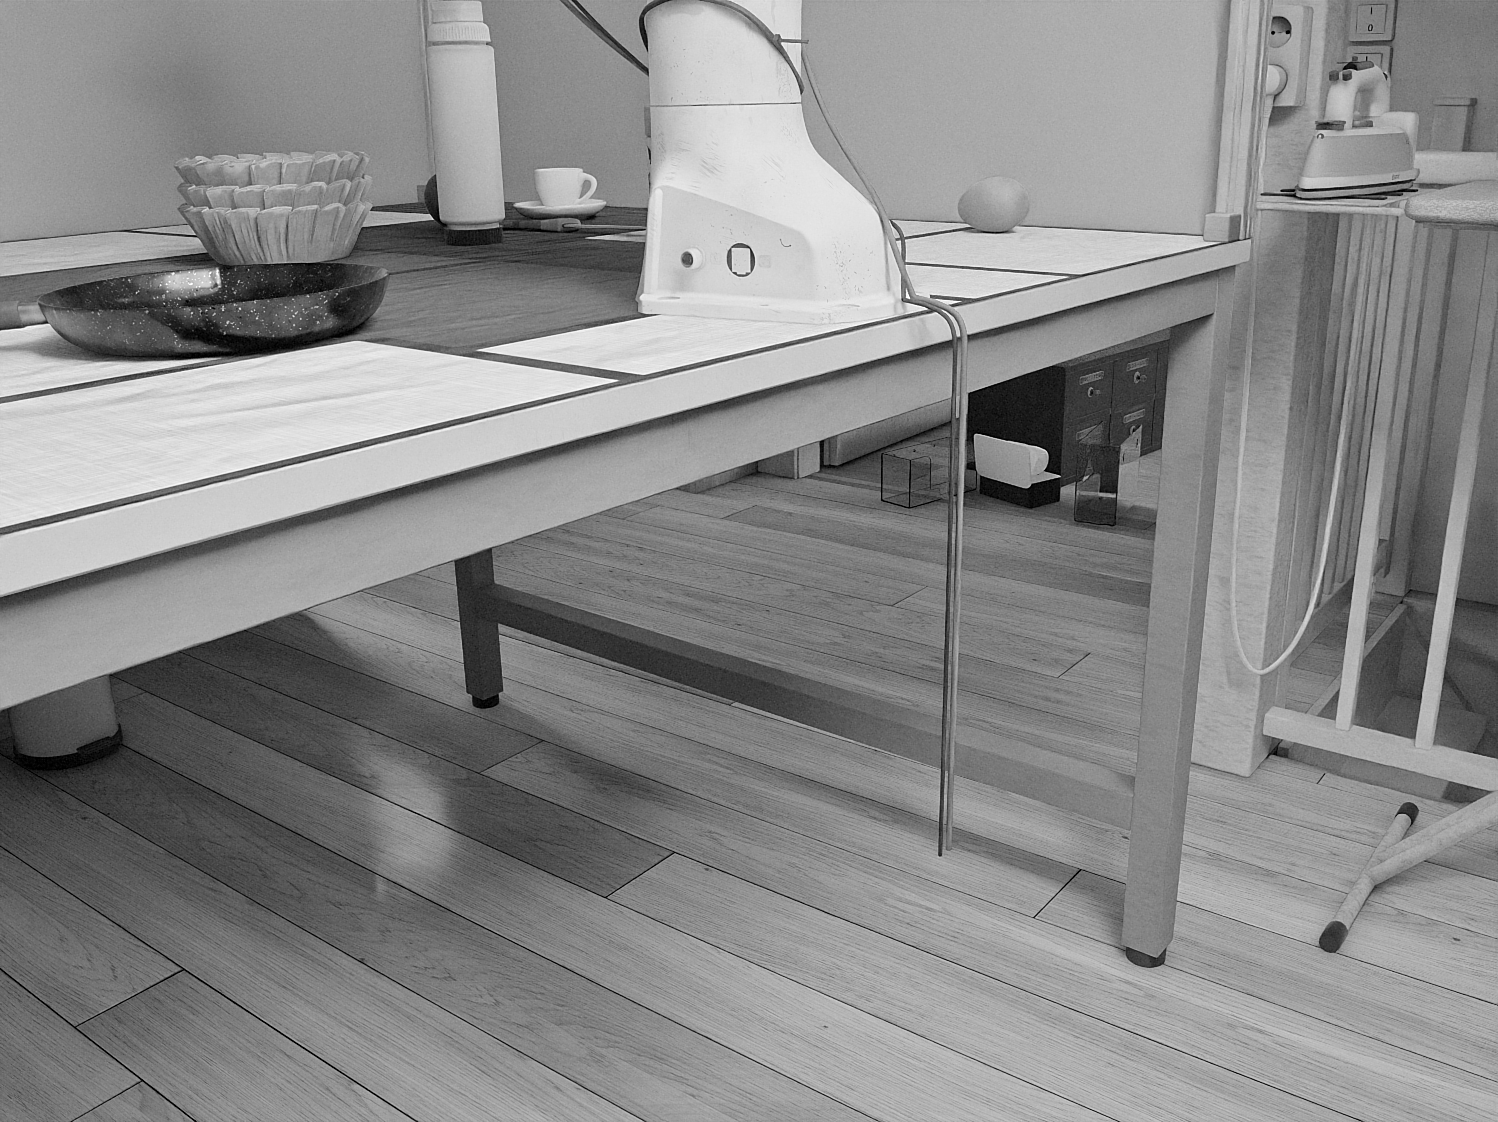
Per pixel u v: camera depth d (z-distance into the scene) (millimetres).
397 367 797
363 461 616
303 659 2631
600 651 2151
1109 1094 1442
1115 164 1476
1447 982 1604
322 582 623
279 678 2546
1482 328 1777
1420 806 2003
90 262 1417
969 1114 1419
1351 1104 1414
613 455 754
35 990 1643
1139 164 1459
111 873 1899
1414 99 2624
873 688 2452
